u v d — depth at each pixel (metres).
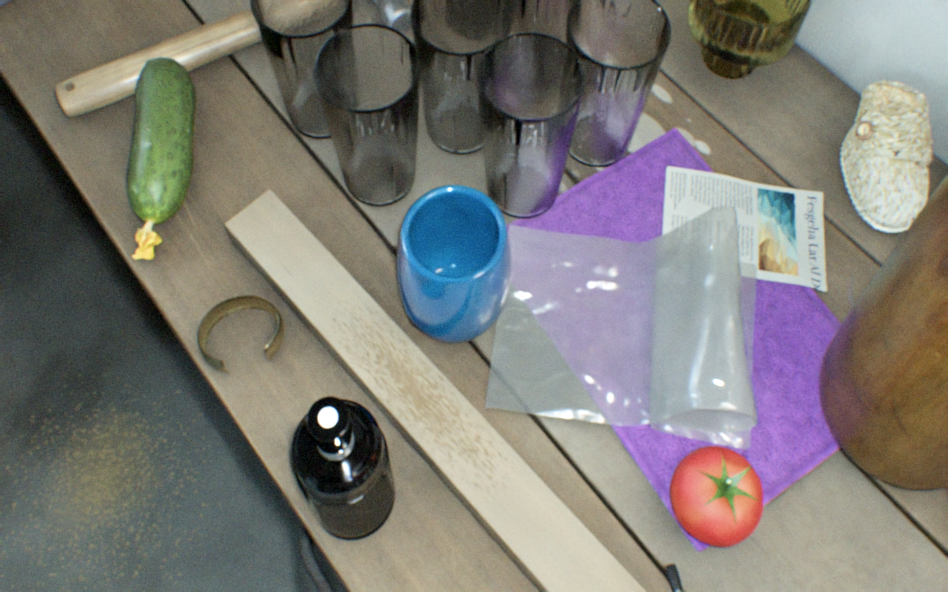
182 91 0.691
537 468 0.589
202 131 0.721
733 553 0.564
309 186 0.696
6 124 1.820
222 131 0.721
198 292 0.652
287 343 0.632
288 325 0.639
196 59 0.736
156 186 0.648
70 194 1.739
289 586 1.391
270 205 0.661
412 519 0.573
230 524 1.436
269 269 0.635
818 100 0.736
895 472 0.550
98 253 1.676
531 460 0.592
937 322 0.456
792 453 0.590
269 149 0.713
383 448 0.506
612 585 0.533
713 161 0.707
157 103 0.674
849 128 0.723
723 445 0.592
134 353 1.578
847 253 0.667
